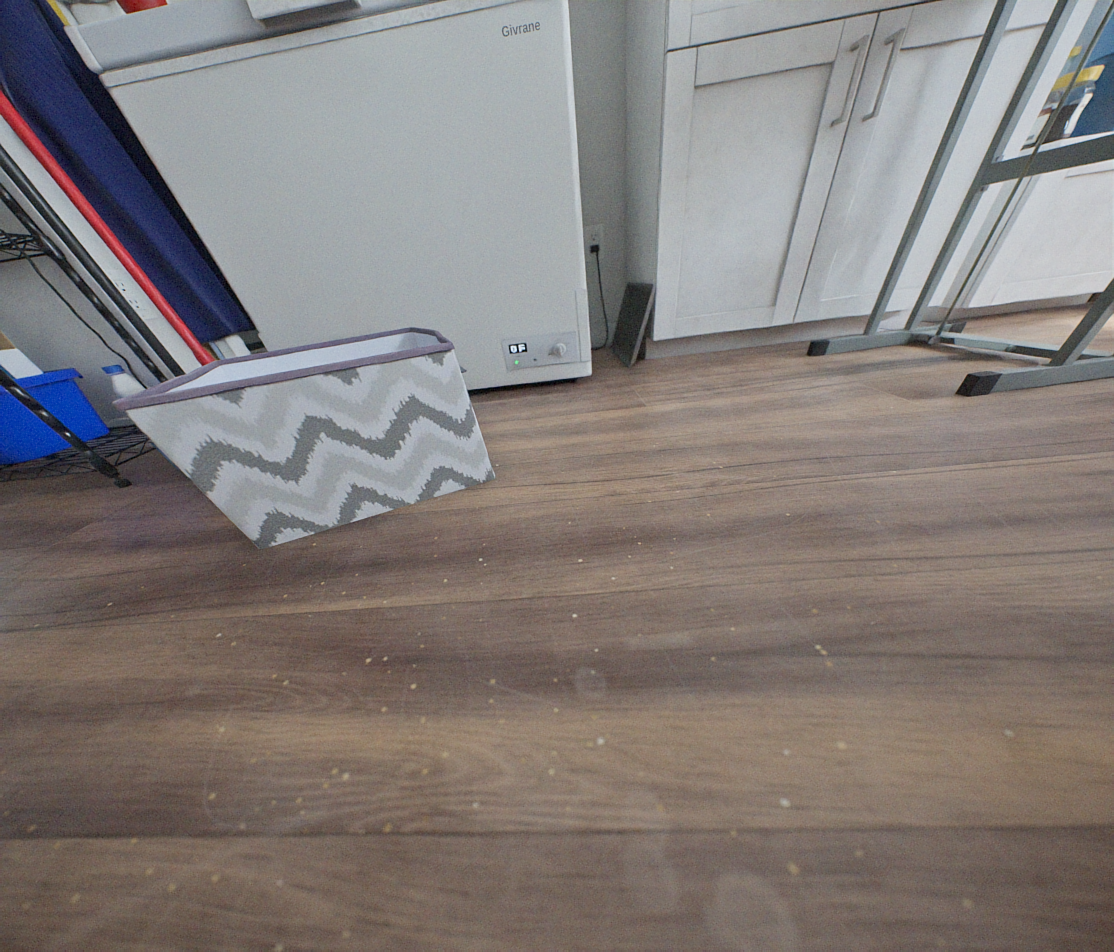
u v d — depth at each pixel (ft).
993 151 2.415
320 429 1.483
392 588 1.326
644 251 3.445
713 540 1.336
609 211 3.993
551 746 0.818
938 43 2.349
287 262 2.775
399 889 0.651
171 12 2.006
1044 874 0.576
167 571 1.595
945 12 2.255
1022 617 0.941
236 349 3.163
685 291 3.288
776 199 2.864
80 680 1.140
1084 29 3.157
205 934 0.632
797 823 0.661
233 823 0.767
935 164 2.450
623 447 2.109
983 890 0.570
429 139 2.331
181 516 2.043
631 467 1.891
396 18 2.014
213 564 1.598
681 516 1.483
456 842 0.696
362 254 2.738
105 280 2.232
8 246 2.128
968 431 1.785
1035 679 0.814
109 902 0.683
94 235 2.547
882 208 2.896
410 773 0.806
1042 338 2.885
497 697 0.930
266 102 2.230
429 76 2.156
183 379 1.600
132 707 1.035
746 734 0.791
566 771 0.773
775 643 0.963
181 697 1.043
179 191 2.507
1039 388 2.105
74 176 2.415
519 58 2.108
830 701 0.827
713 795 0.709
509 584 1.271
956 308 3.721
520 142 2.337
